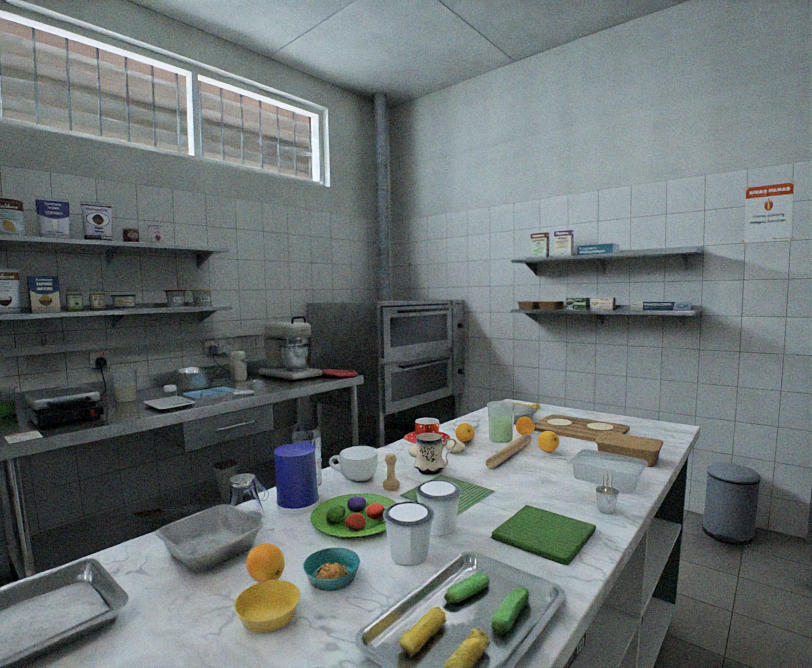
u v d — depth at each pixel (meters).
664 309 2.537
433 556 0.841
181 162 2.586
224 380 2.730
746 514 2.220
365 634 0.617
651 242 2.642
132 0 2.296
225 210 2.815
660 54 2.497
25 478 2.098
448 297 3.659
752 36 2.209
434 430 1.462
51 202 2.009
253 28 2.617
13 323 2.036
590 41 2.741
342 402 3.149
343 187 3.542
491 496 1.092
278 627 0.647
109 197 2.313
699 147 2.426
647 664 1.391
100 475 2.353
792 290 2.219
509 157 3.189
